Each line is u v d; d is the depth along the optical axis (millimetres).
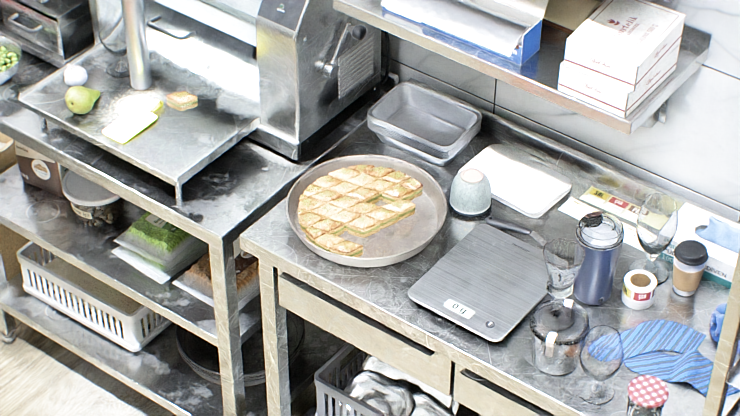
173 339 3865
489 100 3361
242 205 3199
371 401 3630
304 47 3114
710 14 2883
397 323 2956
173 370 3787
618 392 2812
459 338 2908
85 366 4025
